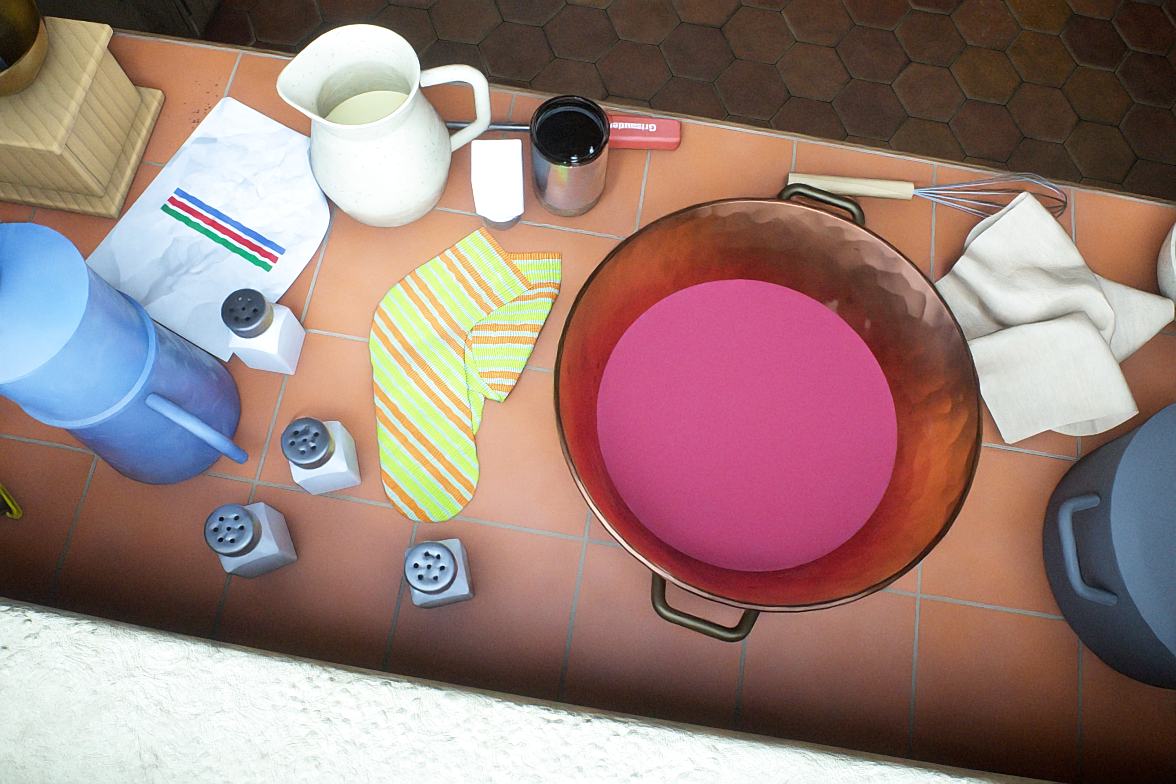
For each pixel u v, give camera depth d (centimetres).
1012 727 72.5
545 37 200.7
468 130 81.8
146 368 62.8
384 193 78.5
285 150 87.4
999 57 203.6
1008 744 72.1
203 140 87.5
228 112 88.6
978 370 78.9
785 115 195.7
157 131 87.9
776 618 74.8
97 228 84.2
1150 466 66.6
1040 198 89.2
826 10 205.9
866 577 65.7
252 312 71.7
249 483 76.8
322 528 75.8
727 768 45.8
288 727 45.7
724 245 77.6
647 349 78.6
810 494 74.9
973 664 74.1
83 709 45.4
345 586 74.3
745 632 63.6
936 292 71.9
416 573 65.5
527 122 89.7
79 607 72.9
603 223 86.3
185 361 69.5
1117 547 65.1
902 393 76.8
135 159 85.5
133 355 61.0
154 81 89.8
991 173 89.9
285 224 84.9
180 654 46.6
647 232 72.8
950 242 87.1
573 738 46.1
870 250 74.2
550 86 195.9
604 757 45.8
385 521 76.2
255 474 77.1
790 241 76.9
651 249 74.6
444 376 78.9
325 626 73.2
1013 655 74.5
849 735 71.9
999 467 79.8
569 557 75.8
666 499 74.4
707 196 87.7
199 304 81.9
